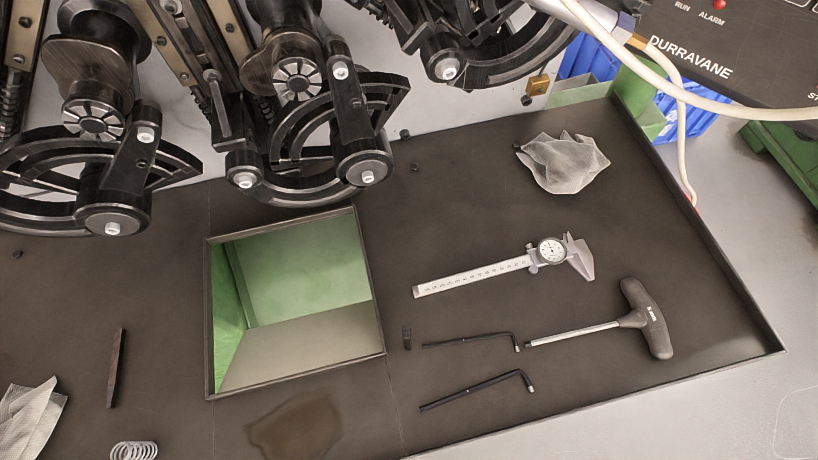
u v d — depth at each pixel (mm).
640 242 538
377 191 586
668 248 533
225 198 588
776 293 1301
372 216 568
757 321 484
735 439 1118
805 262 1346
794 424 1130
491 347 482
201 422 453
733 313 491
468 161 606
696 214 539
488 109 622
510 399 455
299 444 440
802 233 1394
